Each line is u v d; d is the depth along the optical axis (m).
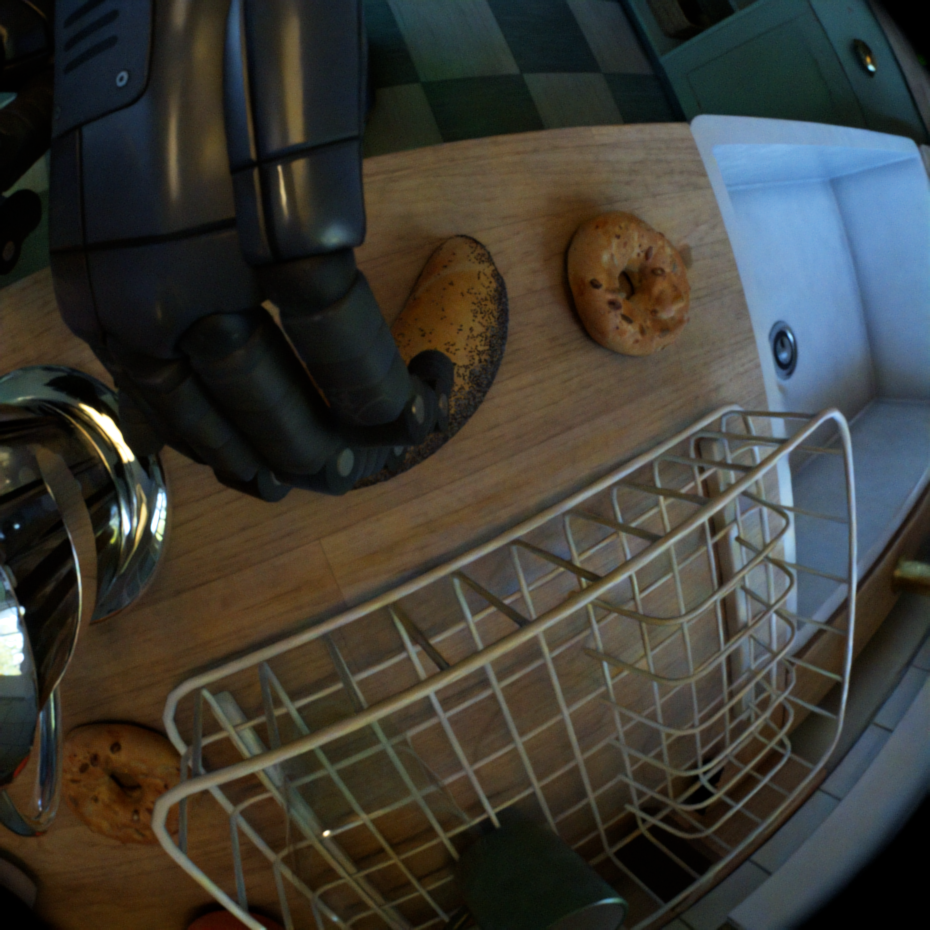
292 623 0.270
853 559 0.277
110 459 0.206
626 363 0.328
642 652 0.350
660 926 0.309
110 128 0.070
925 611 0.498
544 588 0.318
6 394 0.207
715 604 0.342
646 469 0.338
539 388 0.308
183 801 0.190
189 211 0.073
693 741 0.384
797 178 0.718
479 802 0.315
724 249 0.357
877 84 0.743
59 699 0.179
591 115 1.365
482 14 1.241
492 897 0.237
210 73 0.067
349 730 0.171
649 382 0.335
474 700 0.285
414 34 1.184
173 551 0.249
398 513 0.286
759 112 1.121
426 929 0.312
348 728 0.171
